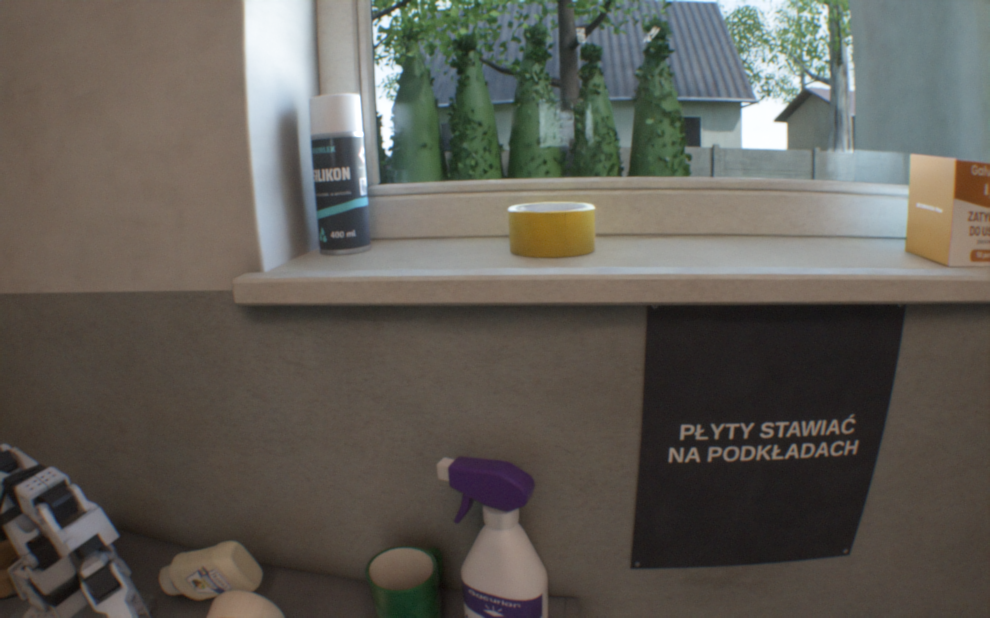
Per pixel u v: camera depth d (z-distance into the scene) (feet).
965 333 1.692
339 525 2.268
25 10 1.870
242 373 2.140
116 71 1.889
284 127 2.134
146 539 2.486
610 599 2.183
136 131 1.942
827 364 1.799
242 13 1.774
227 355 2.129
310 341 2.056
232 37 1.799
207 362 2.154
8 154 2.068
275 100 2.050
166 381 2.216
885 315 1.723
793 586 2.060
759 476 1.941
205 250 2.025
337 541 2.295
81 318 2.216
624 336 1.885
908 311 1.713
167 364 2.192
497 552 1.748
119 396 2.290
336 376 2.078
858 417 1.829
